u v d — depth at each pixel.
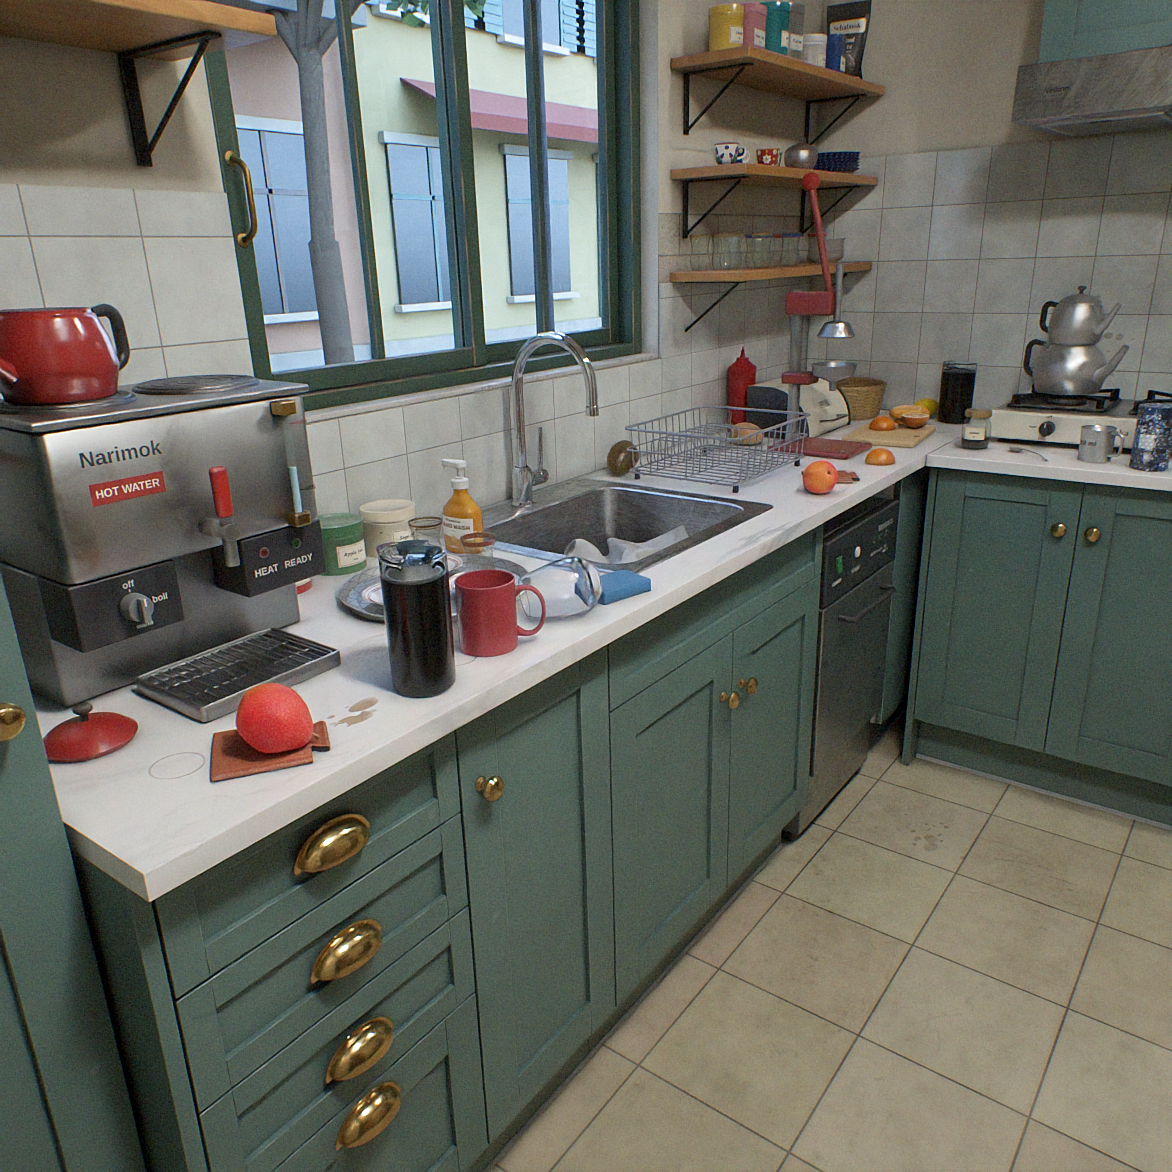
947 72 2.664
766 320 2.863
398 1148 1.261
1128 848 2.318
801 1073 1.714
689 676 1.665
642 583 1.462
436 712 1.105
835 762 2.451
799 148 2.608
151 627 1.128
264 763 0.988
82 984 0.933
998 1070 1.712
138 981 0.913
